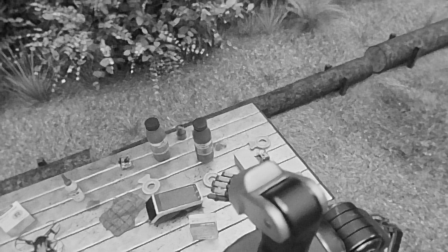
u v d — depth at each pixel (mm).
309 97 2420
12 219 1059
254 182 338
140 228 1053
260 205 300
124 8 2285
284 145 1264
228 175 792
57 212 1119
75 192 1100
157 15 2551
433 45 2718
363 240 496
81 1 2275
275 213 288
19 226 1059
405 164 2031
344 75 2477
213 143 1306
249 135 1316
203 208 1089
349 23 2819
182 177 1188
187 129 1367
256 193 326
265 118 1380
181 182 1173
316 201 294
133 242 1020
